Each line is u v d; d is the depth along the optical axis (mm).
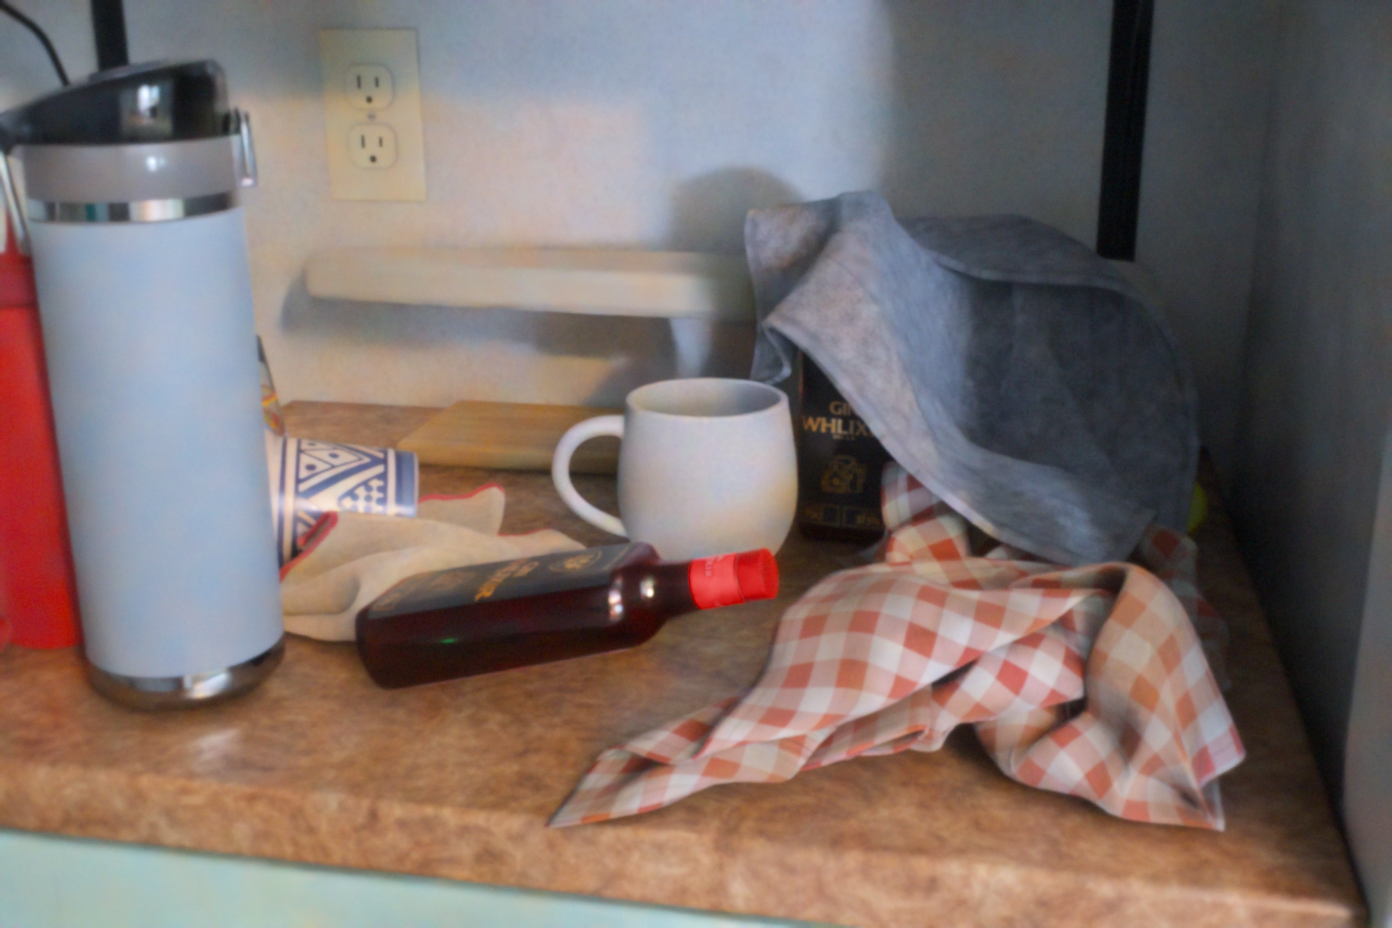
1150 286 861
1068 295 845
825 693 556
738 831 546
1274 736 611
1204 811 538
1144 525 691
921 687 563
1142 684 541
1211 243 961
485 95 1031
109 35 1072
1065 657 566
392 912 582
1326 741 661
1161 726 533
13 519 681
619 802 549
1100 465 776
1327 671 667
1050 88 954
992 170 976
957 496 675
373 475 753
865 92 979
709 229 1025
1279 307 848
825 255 752
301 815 575
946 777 582
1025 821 551
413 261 958
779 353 774
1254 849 532
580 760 597
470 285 943
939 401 744
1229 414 988
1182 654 555
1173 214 960
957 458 716
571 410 1033
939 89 968
